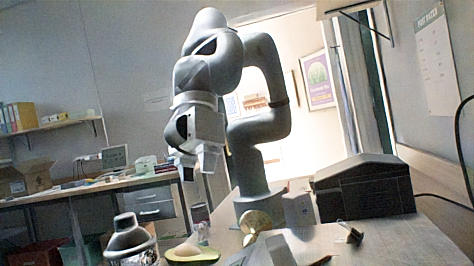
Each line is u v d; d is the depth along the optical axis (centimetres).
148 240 45.7
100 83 334.4
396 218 55.0
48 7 340.6
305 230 57.9
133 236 44.6
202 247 68.3
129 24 323.6
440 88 86.1
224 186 313.5
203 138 52.0
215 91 57.8
